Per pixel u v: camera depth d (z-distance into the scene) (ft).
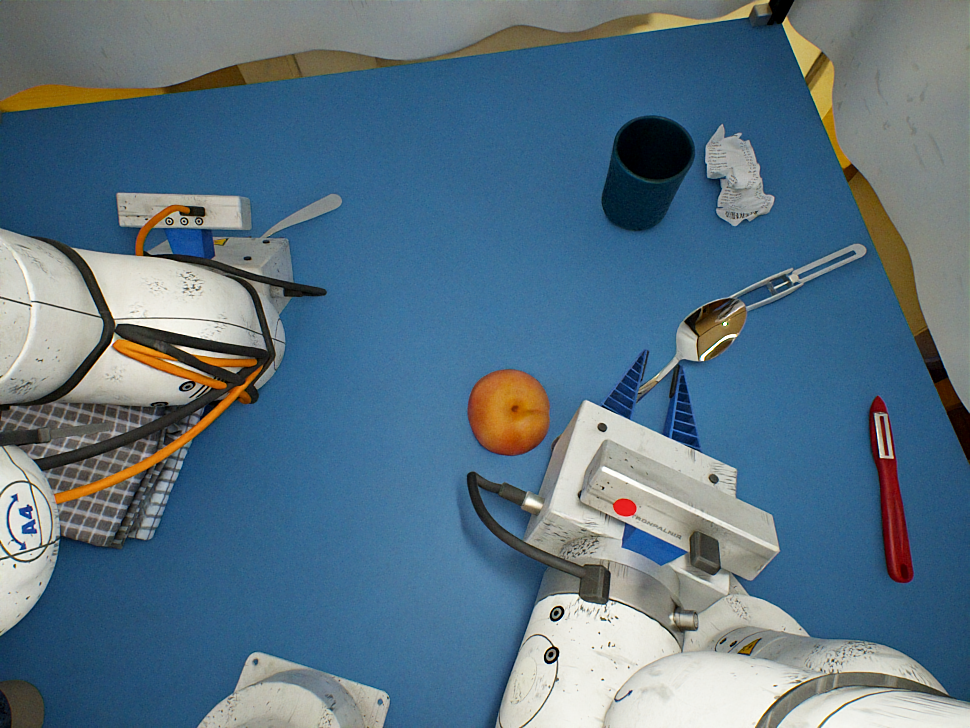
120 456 1.795
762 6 2.550
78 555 1.891
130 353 0.955
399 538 1.906
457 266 2.220
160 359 1.031
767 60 2.533
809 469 1.980
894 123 2.147
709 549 0.924
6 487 0.699
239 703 1.539
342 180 2.341
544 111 2.449
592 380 2.077
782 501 1.946
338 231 2.267
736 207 2.238
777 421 2.032
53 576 1.871
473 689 1.770
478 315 2.156
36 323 0.834
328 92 2.478
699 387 2.070
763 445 2.005
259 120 2.431
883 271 2.214
